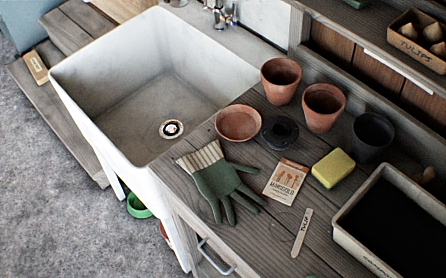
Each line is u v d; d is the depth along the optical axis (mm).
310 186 999
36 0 2397
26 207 2015
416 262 828
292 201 974
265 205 977
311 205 969
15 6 2313
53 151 2215
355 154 1025
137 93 1665
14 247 1886
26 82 2294
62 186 2080
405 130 992
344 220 905
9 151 2233
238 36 1362
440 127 989
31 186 2088
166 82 1691
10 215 1991
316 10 821
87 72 1446
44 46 2476
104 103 1585
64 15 2353
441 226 868
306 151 1059
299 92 1176
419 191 879
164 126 1557
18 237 1917
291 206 971
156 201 1246
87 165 1928
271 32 1289
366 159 1007
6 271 1812
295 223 945
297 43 1149
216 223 957
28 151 2225
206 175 1025
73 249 1873
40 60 2341
